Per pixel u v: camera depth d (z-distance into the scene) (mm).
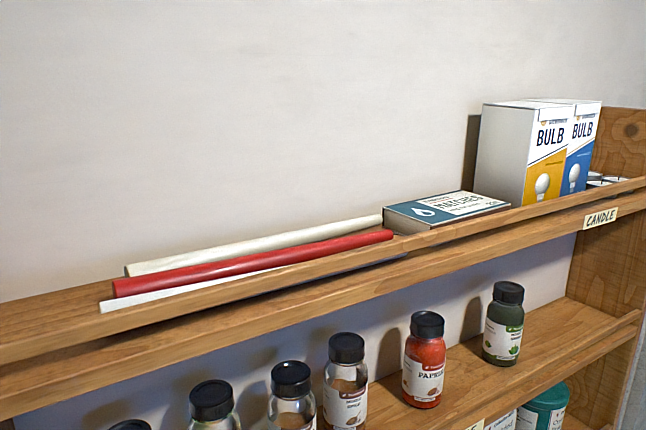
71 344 242
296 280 311
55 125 310
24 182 309
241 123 381
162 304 264
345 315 507
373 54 434
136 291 306
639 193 595
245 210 405
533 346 631
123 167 341
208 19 345
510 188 491
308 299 325
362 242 408
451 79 497
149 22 324
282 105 397
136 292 306
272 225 424
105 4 307
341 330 510
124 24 316
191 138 362
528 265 685
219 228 396
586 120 523
